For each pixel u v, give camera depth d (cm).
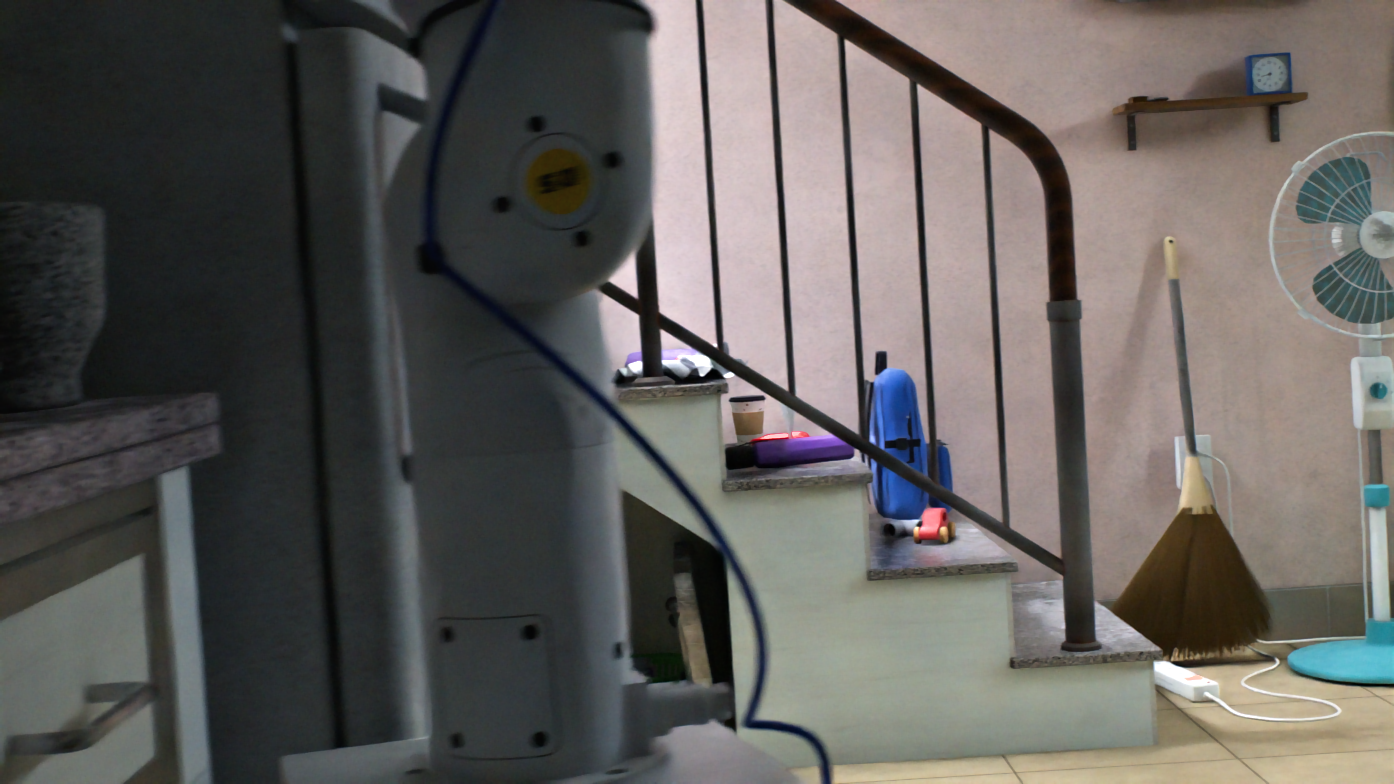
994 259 341.2
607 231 74.1
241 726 126.3
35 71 124.0
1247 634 406.6
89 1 123.7
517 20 72.4
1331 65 421.9
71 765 94.3
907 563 344.0
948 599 340.4
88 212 106.8
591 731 81.9
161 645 110.4
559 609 81.0
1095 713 341.6
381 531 125.9
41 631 91.2
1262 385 425.7
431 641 82.9
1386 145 422.9
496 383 80.5
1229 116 422.4
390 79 131.8
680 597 342.4
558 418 80.8
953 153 422.6
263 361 125.0
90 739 86.7
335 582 127.2
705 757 87.4
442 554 81.6
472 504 80.5
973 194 423.1
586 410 81.8
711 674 346.6
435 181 71.8
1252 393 425.8
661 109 421.8
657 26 420.9
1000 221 423.5
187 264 124.7
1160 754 335.1
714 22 420.9
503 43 72.4
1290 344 425.2
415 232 79.3
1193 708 368.3
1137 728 341.8
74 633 96.0
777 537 339.7
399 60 135.0
